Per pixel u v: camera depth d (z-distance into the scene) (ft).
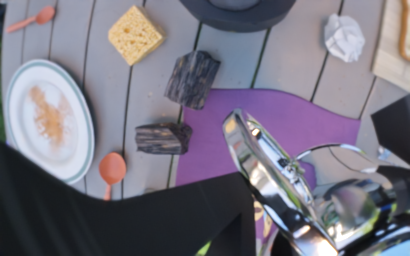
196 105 0.851
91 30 0.808
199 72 0.742
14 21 0.749
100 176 1.188
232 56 0.838
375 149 0.950
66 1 0.727
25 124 1.058
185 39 0.819
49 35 0.811
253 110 0.936
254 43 0.804
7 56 0.856
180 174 1.121
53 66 0.835
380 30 0.669
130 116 1.001
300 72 0.837
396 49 0.677
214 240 0.172
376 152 0.956
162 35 0.775
